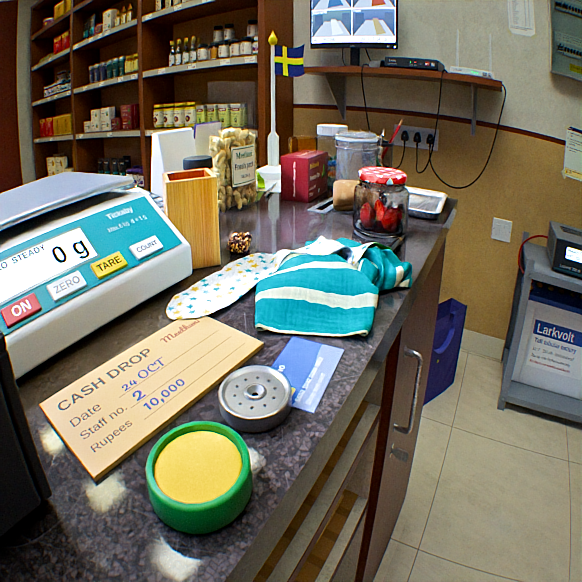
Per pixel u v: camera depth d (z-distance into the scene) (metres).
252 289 0.479
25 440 0.180
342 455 0.536
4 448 0.165
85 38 2.867
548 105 1.541
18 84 3.429
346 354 0.361
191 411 0.295
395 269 0.472
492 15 1.568
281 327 0.394
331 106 2.187
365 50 1.988
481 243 1.930
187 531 0.200
